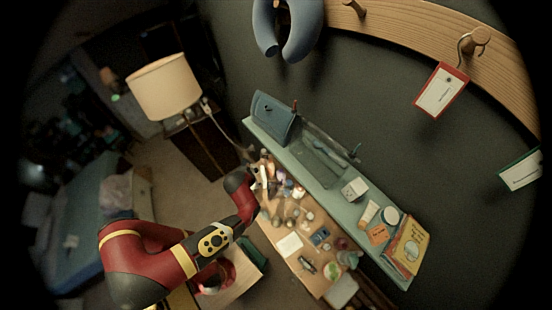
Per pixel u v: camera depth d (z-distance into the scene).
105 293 0.684
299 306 0.922
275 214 0.811
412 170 0.270
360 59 0.248
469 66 0.080
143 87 0.373
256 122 0.595
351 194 0.352
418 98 0.162
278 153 0.504
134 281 0.126
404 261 0.222
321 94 0.409
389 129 0.282
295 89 0.496
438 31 0.092
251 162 1.618
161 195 1.655
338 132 0.438
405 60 0.173
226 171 1.821
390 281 0.542
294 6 0.198
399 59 0.182
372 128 0.323
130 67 1.787
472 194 0.141
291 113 0.425
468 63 0.079
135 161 2.073
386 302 0.569
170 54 5.089
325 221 0.769
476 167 0.126
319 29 0.230
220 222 0.347
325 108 0.429
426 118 0.194
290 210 0.824
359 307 0.580
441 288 0.233
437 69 0.113
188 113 1.035
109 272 0.111
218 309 0.531
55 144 1.222
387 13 0.136
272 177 0.955
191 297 0.319
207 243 0.270
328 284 0.553
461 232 0.172
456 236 0.186
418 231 0.258
